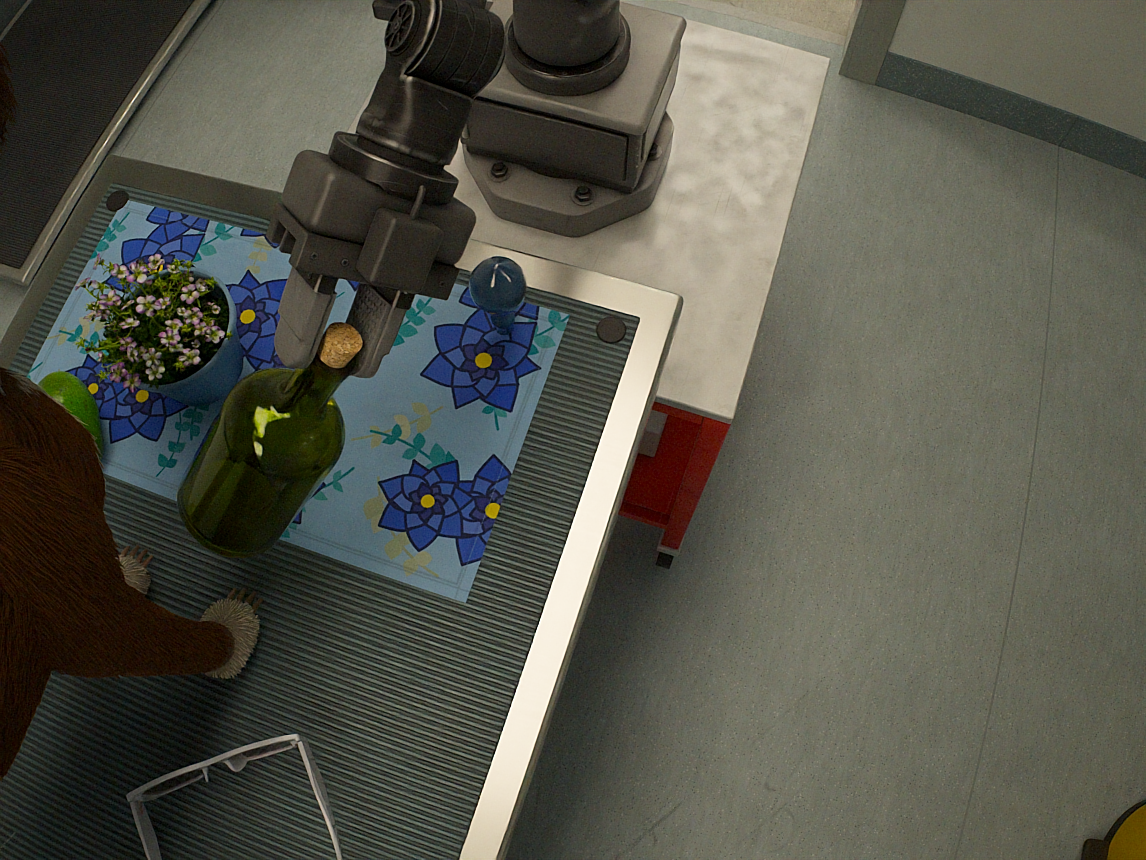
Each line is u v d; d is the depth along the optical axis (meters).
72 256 0.818
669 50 0.927
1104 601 1.548
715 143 1.095
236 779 0.651
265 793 0.648
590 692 1.502
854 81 1.972
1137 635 1.523
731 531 1.601
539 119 0.924
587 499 0.737
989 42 1.740
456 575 0.710
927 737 1.469
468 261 0.815
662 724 1.483
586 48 0.858
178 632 0.559
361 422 0.755
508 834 0.645
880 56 1.882
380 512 0.728
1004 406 1.687
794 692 1.501
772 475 1.638
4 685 0.379
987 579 1.567
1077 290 1.783
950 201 1.856
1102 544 1.587
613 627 1.542
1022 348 1.732
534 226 1.045
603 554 0.726
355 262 0.475
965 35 1.749
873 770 1.451
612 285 0.806
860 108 1.943
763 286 1.023
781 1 2.063
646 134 0.923
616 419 0.762
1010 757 1.452
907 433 1.667
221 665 0.650
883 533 1.599
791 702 1.495
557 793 1.442
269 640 0.691
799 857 1.401
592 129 0.914
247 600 0.689
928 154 1.900
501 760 0.664
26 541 0.378
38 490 0.387
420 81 0.453
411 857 0.633
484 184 1.026
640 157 0.953
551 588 0.712
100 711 0.666
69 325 0.789
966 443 1.660
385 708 0.673
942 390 1.698
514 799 0.654
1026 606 1.548
